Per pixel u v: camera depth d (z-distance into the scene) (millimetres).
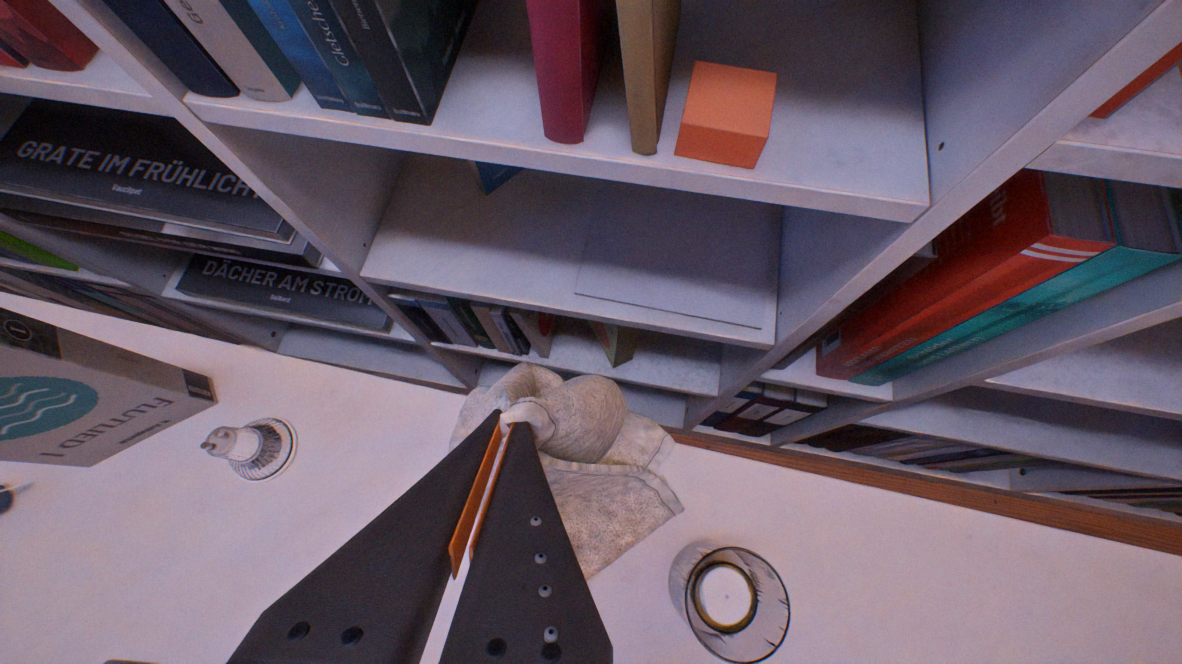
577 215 573
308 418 441
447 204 583
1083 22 193
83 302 1029
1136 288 337
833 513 403
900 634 371
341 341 1141
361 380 453
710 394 748
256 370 459
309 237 475
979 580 383
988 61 246
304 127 316
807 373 621
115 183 528
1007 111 226
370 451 430
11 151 547
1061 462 772
